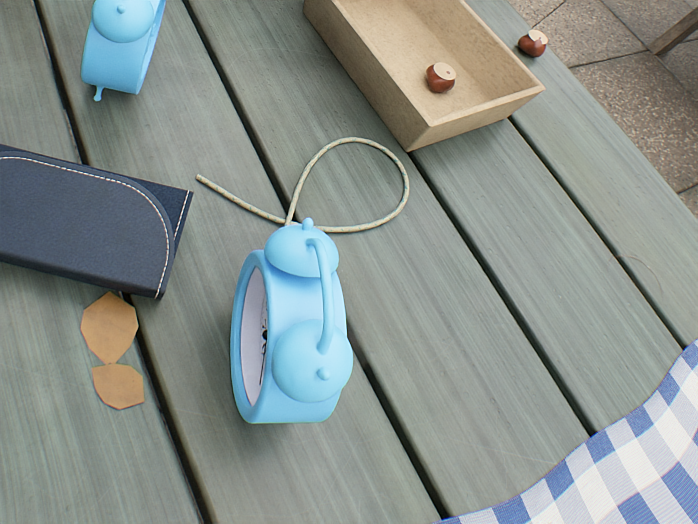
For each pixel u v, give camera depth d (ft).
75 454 1.203
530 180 2.086
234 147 1.838
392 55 2.293
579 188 2.124
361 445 1.373
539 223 1.969
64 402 1.265
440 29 2.424
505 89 2.229
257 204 1.730
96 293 1.445
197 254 1.583
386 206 1.849
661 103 6.826
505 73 2.223
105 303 1.431
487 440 1.452
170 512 1.179
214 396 1.363
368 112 2.090
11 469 1.153
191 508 1.195
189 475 1.280
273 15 2.291
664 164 6.133
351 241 1.735
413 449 1.406
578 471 1.448
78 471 1.183
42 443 1.199
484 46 2.280
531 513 1.355
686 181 6.052
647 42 7.615
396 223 1.818
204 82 1.977
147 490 1.195
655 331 1.800
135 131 1.781
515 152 2.157
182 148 1.786
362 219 1.794
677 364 1.734
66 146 1.686
